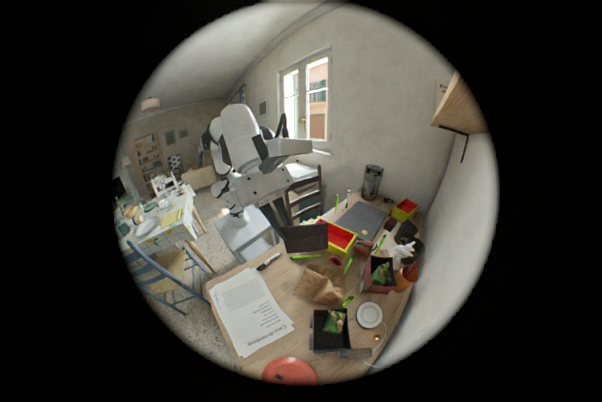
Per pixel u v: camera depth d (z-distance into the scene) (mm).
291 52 1048
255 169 248
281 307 335
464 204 239
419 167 700
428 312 154
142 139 1969
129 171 1850
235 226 873
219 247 1328
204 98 2854
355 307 322
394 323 235
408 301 298
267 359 169
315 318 284
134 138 1719
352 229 644
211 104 3354
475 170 199
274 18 613
